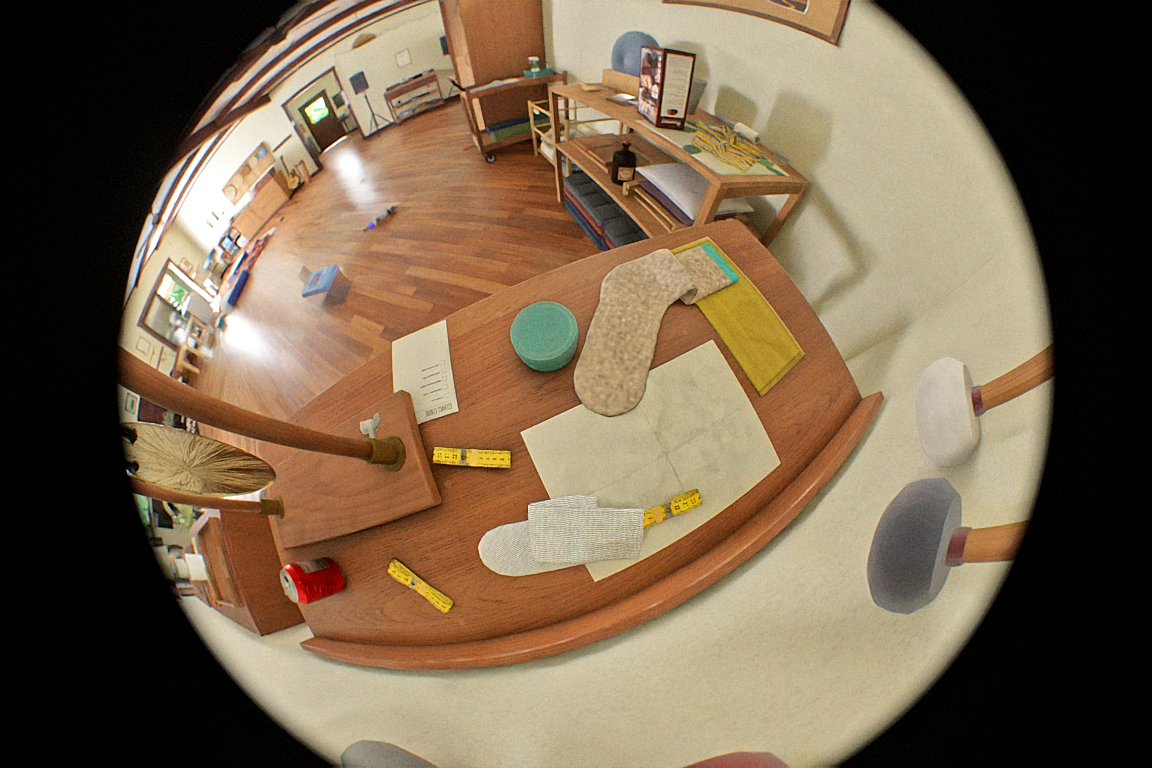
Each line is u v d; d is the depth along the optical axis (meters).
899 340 0.427
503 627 0.228
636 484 0.298
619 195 0.972
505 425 0.322
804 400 0.330
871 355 0.559
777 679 0.060
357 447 0.206
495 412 0.327
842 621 0.069
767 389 0.334
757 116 0.580
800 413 0.324
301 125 2.313
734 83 0.537
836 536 0.160
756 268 0.416
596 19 0.670
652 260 0.391
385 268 1.448
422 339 0.361
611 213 1.246
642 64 0.460
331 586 0.186
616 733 0.065
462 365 0.348
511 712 0.100
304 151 2.103
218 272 1.887
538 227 1.515
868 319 0.606
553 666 0.175
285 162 1.906
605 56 0.921
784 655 0.078
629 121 0.616
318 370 1.191
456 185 1.757
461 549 0.265
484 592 0.246
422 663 0.157
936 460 0.080
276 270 1.635
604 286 0.384
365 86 1.747
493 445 0.313
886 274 0.466
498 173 1.789
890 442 0.199
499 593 0.247
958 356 0.131
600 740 0.059
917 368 0.249
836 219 0.566
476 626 0.225
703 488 0.294
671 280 0.373
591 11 0.622
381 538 0.260
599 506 0.289
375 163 2.249
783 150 0.594
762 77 0.421
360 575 0.232
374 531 0.262
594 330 0.359
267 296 1.494
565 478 0.300
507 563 0.259
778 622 0.115
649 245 0.424
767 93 0.463
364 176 2.122
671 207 0.847
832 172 0.473
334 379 1.172
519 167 1.812
